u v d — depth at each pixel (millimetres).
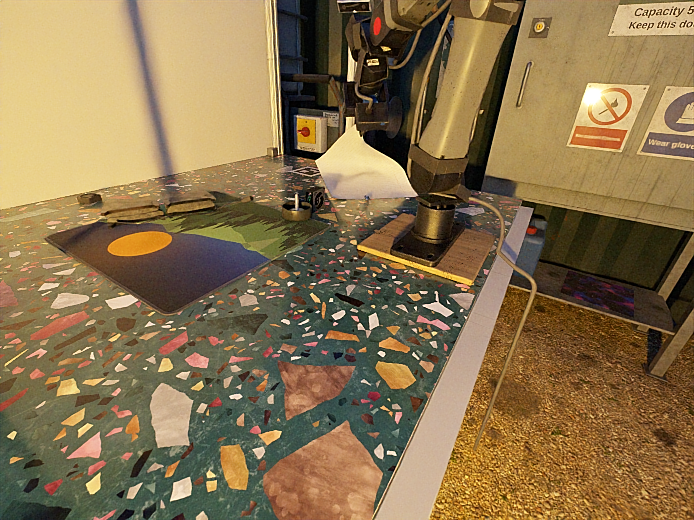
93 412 262
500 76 1579
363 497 217
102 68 694
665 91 970
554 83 1098
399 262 502
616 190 1120
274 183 857
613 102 1039
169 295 401
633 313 1333
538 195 1266
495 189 1339
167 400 275
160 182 822
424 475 233
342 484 223
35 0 584
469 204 772
